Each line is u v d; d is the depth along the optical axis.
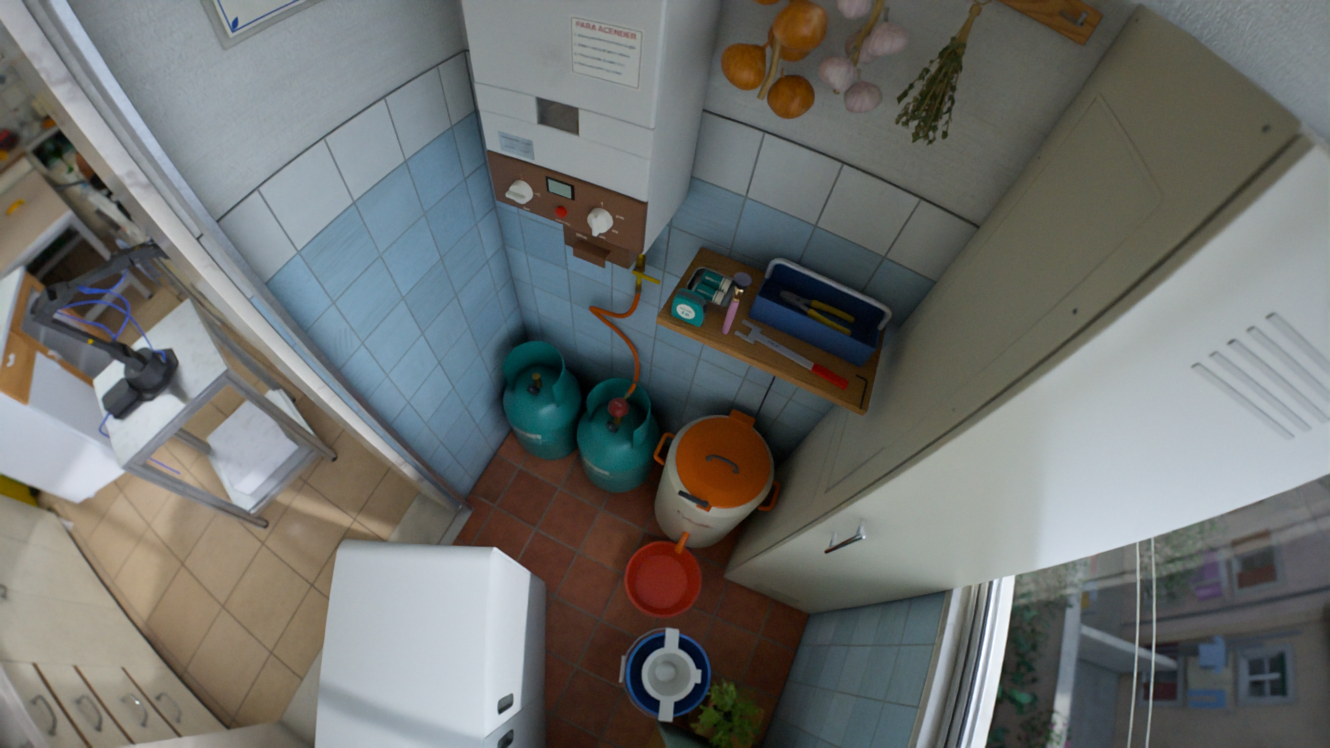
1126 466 0.429
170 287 2.129
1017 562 0.718
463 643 0.843
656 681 1.426
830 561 1.105
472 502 1.827
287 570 1.555
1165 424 0.360
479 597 0.893
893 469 0.696
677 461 1.382
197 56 0.390
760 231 0.939
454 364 1.374
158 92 0.367
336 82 0.613
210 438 1.522
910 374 0.787
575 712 1.491
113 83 0.287
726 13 0.615
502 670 0.957
